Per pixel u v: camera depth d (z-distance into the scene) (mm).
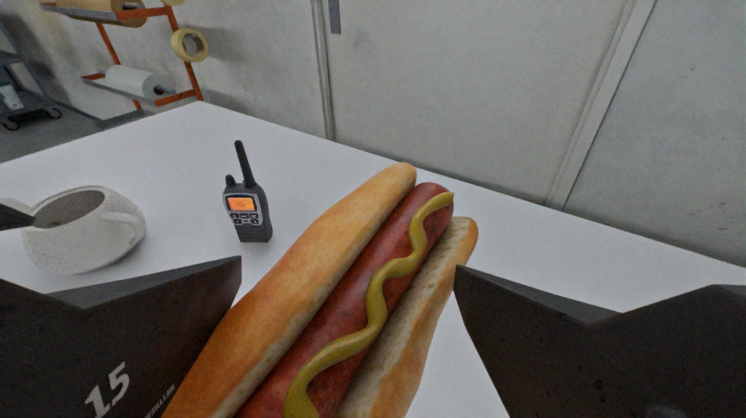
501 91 914
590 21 732
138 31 1720
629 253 442
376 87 1131
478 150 1047
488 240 467
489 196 554
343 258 100
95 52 2135
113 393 59
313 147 712
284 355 88
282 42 1221
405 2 928
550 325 67
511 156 998
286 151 698
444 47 935
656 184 807
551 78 831
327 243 104
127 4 1064
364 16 1017
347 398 91
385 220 123
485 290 91
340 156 677
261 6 1185
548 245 457
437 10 893
